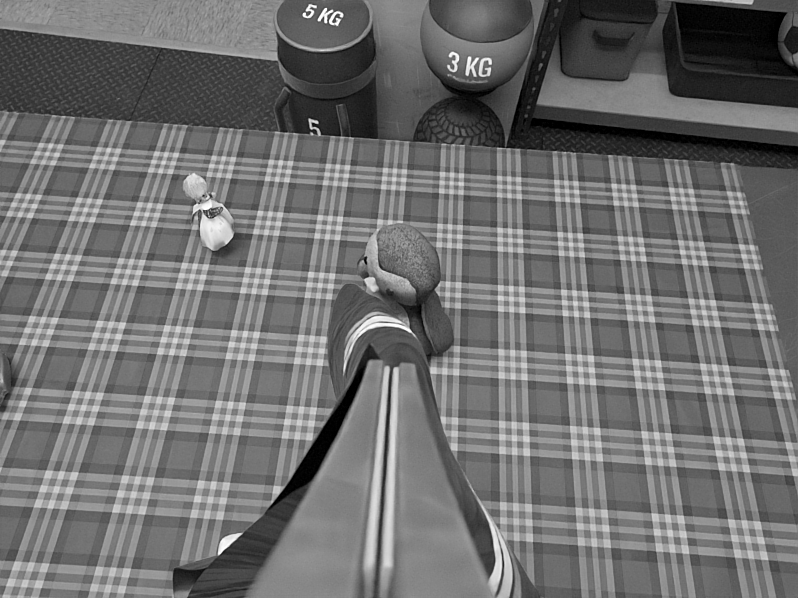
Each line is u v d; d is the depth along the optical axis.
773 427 0.612
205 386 0.614
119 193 0.722
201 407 0.603
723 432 0.608
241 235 0.700
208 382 0.616
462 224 0.717
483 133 1.320
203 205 0.618
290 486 0.182
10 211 0.706
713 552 0.555
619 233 0.718
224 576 0.252
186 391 0.611
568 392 0.623
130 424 0.593
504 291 0.676
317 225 0.710
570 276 0.688
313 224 0.710
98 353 0.627
